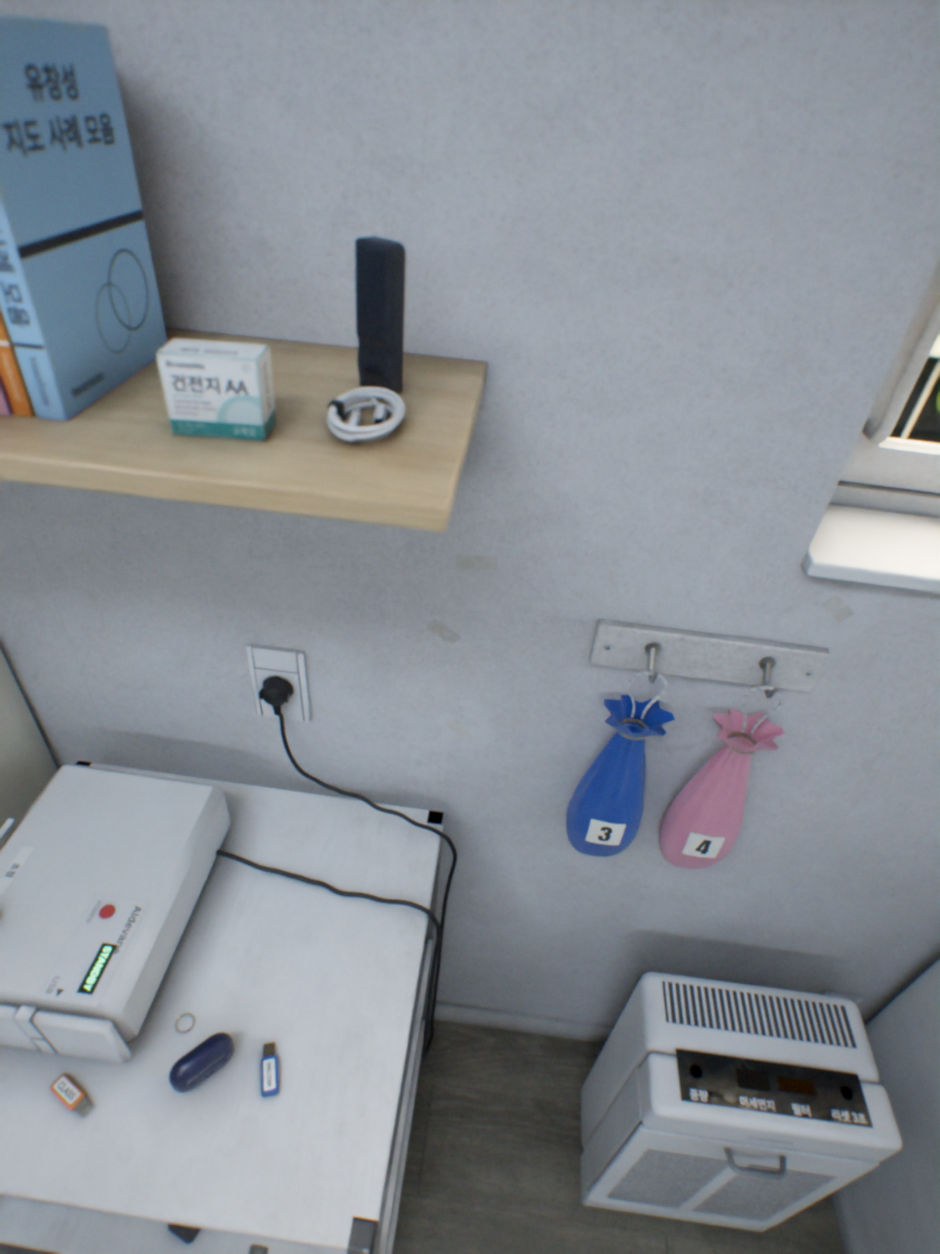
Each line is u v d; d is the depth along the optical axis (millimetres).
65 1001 657
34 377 436
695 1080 950
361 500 406
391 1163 940
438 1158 1313
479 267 563
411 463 443
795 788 923
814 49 455
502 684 859
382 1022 757
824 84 466
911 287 538
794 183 503
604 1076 1211
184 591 818
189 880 792
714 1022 1011
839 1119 926
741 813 879
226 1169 646
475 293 576
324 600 804
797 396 601
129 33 488
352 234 557
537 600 772
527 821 1031
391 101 498
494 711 890
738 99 476
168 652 885
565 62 474
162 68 499
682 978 1062
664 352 590
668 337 582
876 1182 1188
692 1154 1009
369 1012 763
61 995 661
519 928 1234
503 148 509
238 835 922
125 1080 694
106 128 451
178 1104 682
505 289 572
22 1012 647
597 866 1086
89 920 719
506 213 536
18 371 436
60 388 442
